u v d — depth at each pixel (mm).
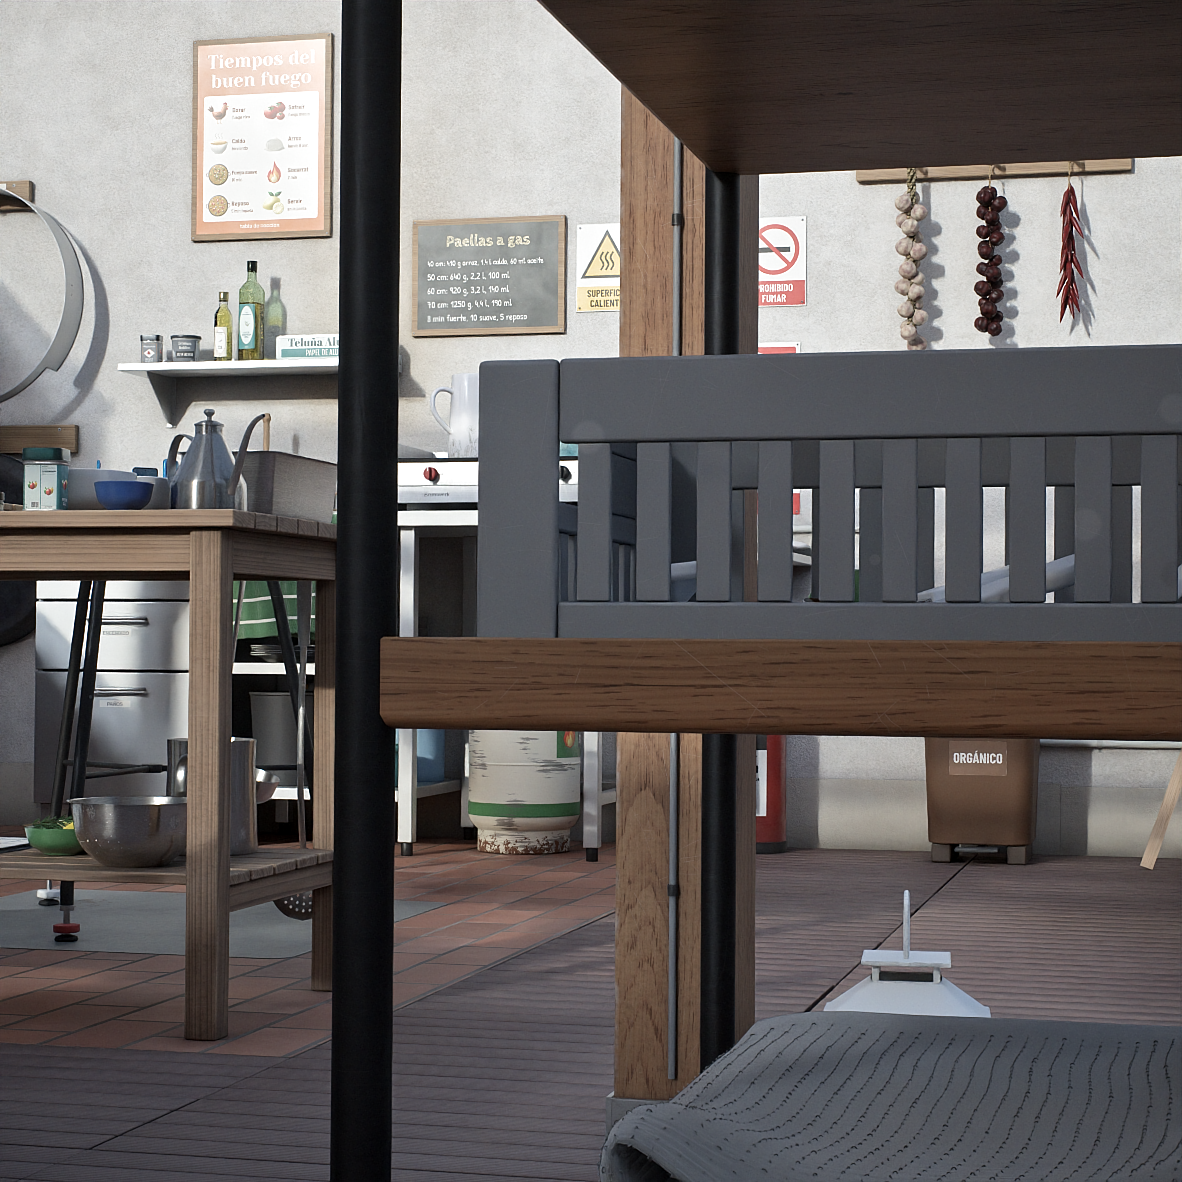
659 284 2147
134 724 6402
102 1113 2809
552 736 6284
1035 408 931
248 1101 2892
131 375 7116
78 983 3870
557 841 6321
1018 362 933
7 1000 3683
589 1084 3019
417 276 6885
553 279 6784
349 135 963
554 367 980
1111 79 1396
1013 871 5916
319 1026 3451
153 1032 3390
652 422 968
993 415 935
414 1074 3078
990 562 6475
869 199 6583
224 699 3344
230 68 7045
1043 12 1250
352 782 954
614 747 6720
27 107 7222
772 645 917
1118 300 6410
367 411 957
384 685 956
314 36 6983
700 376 964
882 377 946
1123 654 885
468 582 6764
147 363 6887
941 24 1275
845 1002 2109
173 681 6377
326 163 6963
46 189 7200
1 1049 3245
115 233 7141
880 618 943
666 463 968
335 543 3807
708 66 1371
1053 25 1276
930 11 1249
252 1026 3448
